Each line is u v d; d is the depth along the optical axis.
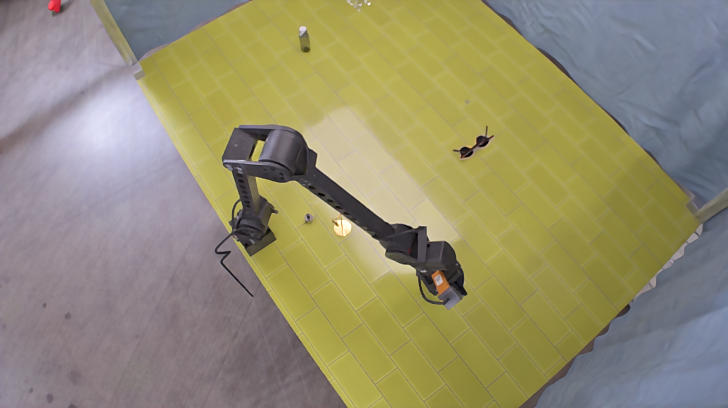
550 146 1.459
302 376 2.010
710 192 1.321
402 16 1.685
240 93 1.541
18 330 2.059
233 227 1.183
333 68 1.582
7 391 1.931
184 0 1.553
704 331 0.647
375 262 1.305
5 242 2.250
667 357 0.708
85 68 2.731
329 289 1.273
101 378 1.983
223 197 1.385
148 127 2.539
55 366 1.996
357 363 1.193
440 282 1.137
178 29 1.616
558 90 1.552
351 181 1.407
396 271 1.294
